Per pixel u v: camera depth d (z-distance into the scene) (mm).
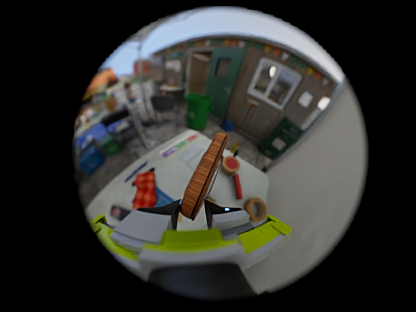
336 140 167
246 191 382
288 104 1220
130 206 181
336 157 157
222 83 1523
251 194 377
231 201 330
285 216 286
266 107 1524
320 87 603
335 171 148
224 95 1675
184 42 1034
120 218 124
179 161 395
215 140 142
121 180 219
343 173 107
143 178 264
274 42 502
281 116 1452
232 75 1284
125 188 211
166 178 316
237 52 907
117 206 144
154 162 344
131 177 252
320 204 157
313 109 940
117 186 195
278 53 667
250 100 1609
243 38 691
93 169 409
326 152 218
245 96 1614
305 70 603
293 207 280
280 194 423
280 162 621
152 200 223
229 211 73
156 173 314
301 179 325
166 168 347
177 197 281
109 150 676
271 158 1869
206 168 114
